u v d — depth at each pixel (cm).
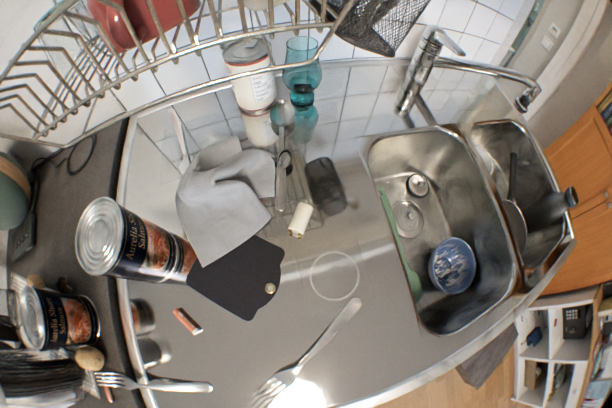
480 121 37.6
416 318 24.6
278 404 20.6
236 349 23.6
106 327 21.6
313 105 37.6
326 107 37.4
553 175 32.5
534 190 38.5
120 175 32.7
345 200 31.0
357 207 30.6
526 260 31.6
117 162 33.6
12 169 18.9
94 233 17.4
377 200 30.9
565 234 27.0
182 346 23.3
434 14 31.3
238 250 28.3
